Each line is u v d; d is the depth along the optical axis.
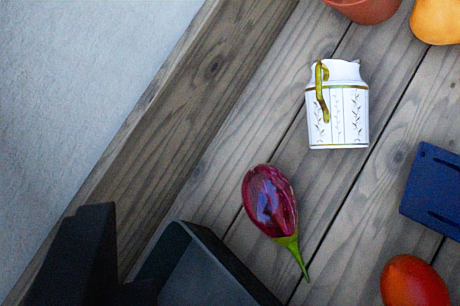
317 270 0.430
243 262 0.463
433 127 0.443
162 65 0.441
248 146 0.518
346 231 0.435
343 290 0.414
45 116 0.368
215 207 0.502
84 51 0.373
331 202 0.452
